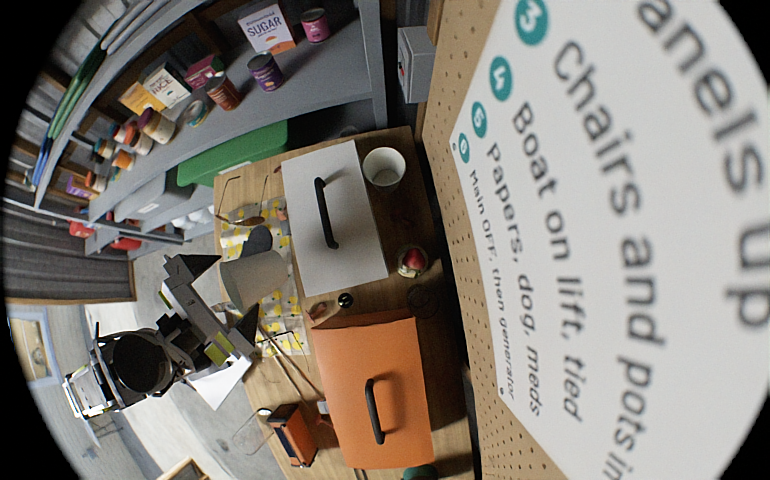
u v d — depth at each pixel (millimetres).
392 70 1022
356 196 486
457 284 360
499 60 108
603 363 73
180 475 905
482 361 280
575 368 93
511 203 146
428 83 332
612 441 54
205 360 475
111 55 139
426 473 461
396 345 427
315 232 479
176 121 562
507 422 200
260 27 455
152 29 146
